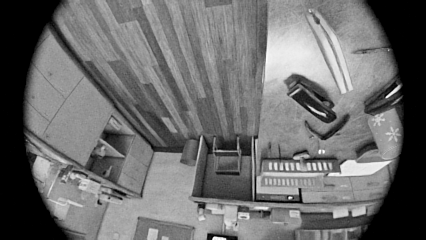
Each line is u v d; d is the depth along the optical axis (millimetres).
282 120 514
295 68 357
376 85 355
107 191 2187
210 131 2392
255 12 1067
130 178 2345
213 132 2405
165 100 1937
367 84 358
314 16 237
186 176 2637
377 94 367
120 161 2262
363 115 447
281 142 624
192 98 1853
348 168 750
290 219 1685
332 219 1904
